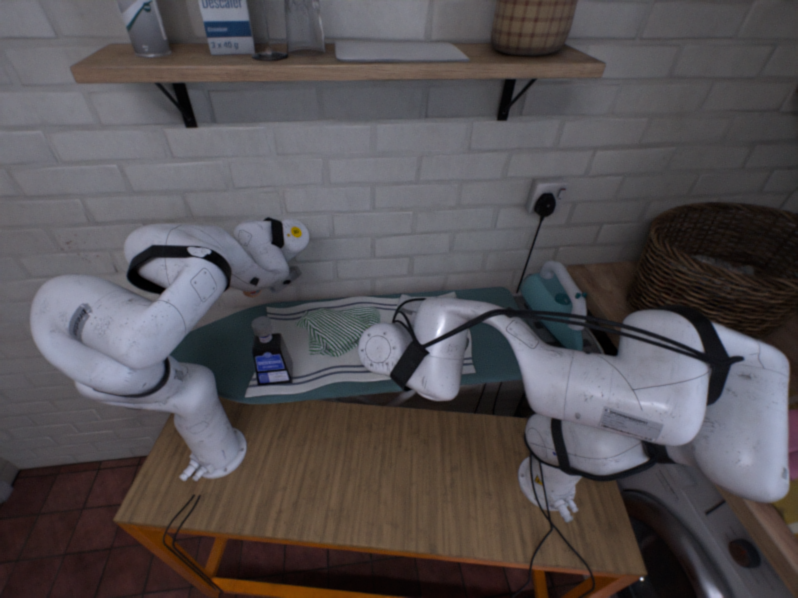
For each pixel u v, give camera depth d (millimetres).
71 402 1405
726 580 863
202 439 828
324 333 991
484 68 683
